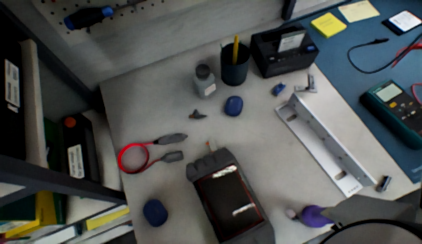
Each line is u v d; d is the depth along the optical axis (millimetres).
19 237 563
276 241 465
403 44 655
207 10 611
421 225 102
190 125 593
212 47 704
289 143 553
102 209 613
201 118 600
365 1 740
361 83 609
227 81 619
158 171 546
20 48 437
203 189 485
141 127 601
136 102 636
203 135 579
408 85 597
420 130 503
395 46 654
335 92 605
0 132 312
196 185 490
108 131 715
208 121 595
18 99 372
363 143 540
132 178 543
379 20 701
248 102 611
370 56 645
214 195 478
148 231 490
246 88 630
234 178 491
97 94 727
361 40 673
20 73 406
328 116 577
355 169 487
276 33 633
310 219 446
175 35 643
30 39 460
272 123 579
